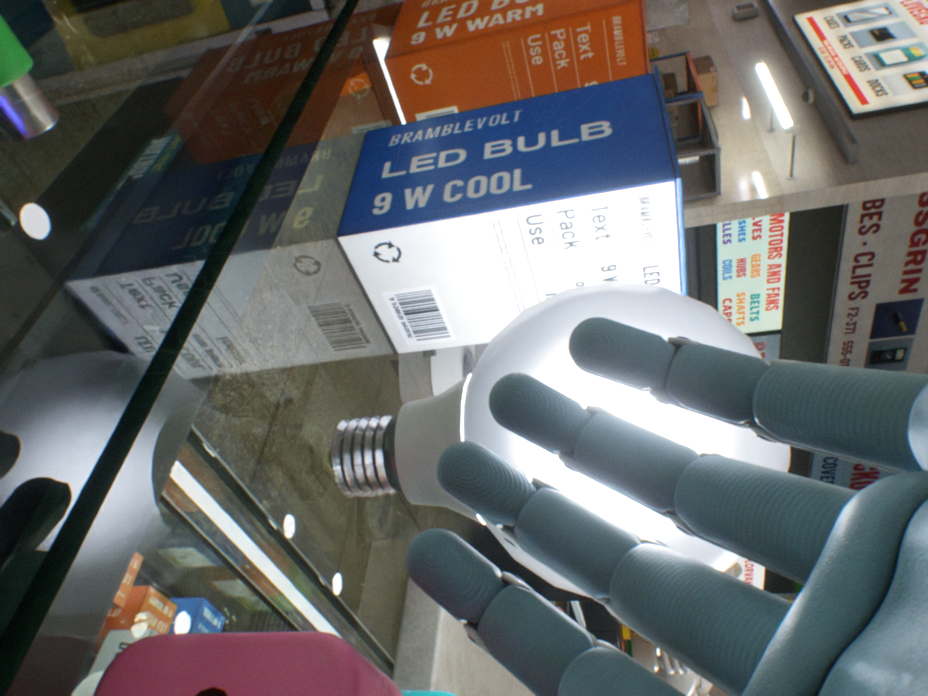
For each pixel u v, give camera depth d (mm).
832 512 105
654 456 142
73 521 135
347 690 116
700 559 175
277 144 232
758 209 6280
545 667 133
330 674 118
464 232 254
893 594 77
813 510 108
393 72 344
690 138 7078
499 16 338
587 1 323
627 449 144
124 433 150
